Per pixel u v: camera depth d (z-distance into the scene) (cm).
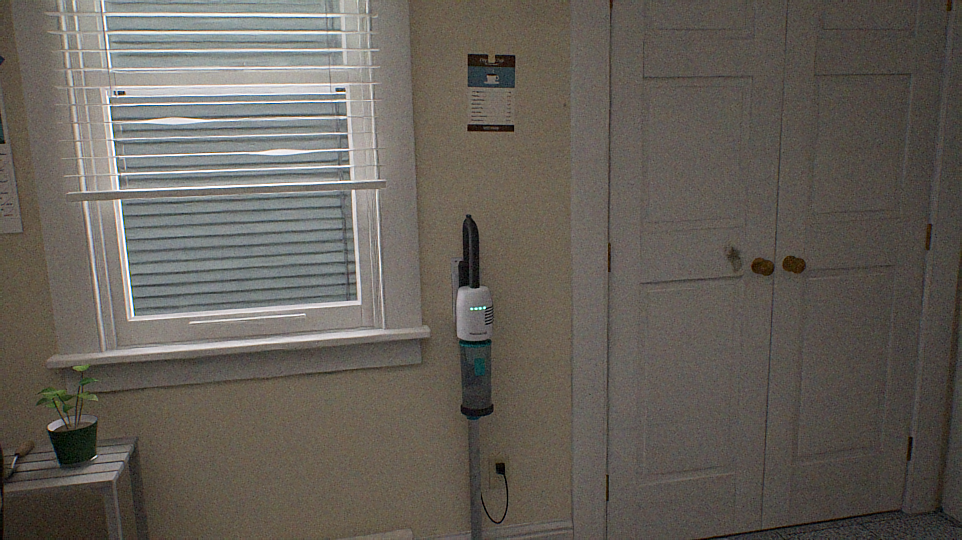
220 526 221.5
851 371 258.9
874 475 268.6
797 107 236.1
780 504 262.3
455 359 227.4
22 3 184.9
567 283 230.6
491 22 211.5
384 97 207.1
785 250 244.5
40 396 204.3
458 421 231.3
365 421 225.0
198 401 213.5
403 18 204.4
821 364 255.9
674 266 237.2
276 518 224.7
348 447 225.4
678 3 222.3
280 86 206.7
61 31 182.9
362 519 230.5
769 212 240.7
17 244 196.3
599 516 245.6
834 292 251.7
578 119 219.9
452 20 209.2
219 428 216.2
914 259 255.6
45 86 189.2
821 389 257.7
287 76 205.3
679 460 250.9
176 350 203.6
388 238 214.5
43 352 202.4
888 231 251.4
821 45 234.0
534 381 234.2
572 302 230.5
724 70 228.7
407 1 203.8
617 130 225.1
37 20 186.2
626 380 240.9
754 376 250.7
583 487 242.4
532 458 238.9
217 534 221.7
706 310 242.8
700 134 231.3
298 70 211.3
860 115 241.7
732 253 240.6
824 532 262.0
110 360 200.2
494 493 238.3
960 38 241.6
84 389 204.9
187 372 209.8
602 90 219.8
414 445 229.7
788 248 244.6
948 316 260.4
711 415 250.4
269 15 194.7
